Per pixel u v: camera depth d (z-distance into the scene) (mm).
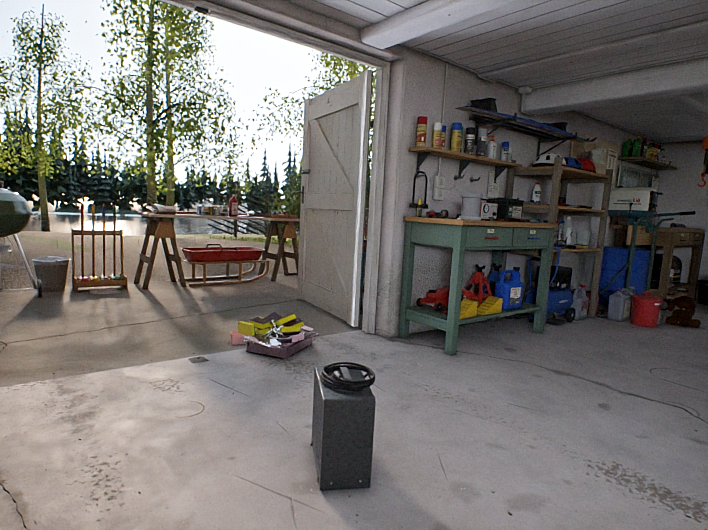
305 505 1321
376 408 2000
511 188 3727
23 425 1688
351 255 3305
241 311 3683
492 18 2404
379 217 3104
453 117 3242
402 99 2921
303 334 2677
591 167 3892
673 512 1376
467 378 2429
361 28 2626
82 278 4122
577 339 3358
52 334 2810
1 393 1948
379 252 3152
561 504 1387
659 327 3902
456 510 1335
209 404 1952
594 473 1569
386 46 2699
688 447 1789
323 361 2580
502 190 3736
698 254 5353
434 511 1325
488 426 1883
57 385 2061
